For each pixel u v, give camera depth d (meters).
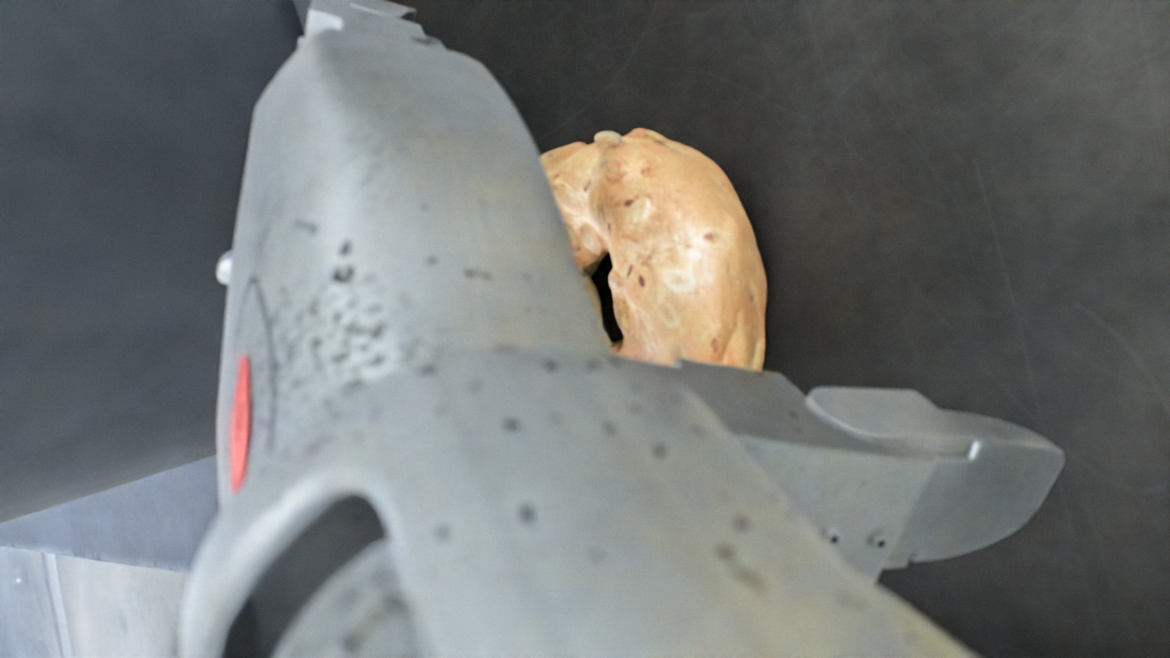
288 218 0.098
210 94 0.268
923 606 0.186
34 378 0.247
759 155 0.200
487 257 0.095
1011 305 0.167
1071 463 0.163
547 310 0.094
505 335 0.088
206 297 0.277
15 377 0.242
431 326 0.086
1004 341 0.168
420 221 0.095
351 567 0.062
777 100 0.195
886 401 0.136
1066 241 0.159
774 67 0.195
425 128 0.105
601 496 0.059
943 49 0.169
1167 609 0.155
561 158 0.221
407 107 0.108
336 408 0.073
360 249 0.091
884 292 0.184
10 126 0.224
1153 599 0.156
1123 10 0.148
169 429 0.302
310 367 0.087
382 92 0.109
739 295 0.186
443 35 0.272
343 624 0.053
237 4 0.283
